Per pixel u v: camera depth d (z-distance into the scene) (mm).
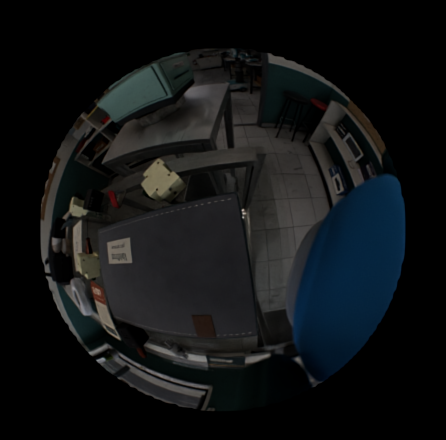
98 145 758
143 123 249
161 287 178
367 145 362
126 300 183
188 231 182
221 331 158
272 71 388
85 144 557
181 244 181
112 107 126
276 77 464
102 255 203
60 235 264
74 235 284
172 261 180
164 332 167
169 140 239
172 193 213
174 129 243
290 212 1114
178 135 237
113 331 207
